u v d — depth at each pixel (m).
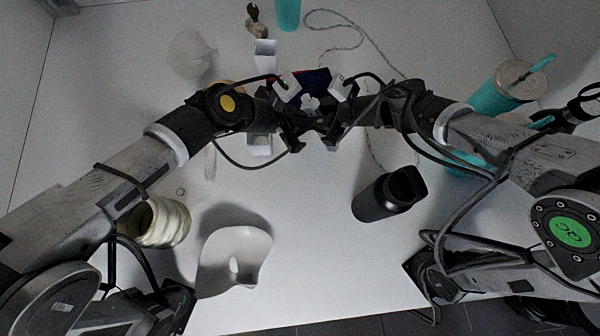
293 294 0.535
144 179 0.243
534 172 0.218
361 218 0.542
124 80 0.721
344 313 0.522
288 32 0.768
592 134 0.564
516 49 0.718
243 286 0.542
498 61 0.720
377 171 0.620
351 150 0.639
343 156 0.634
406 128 0.386
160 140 0.265
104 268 0.558
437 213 0.585
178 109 0.290
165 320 0.403
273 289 0.539
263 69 0.698
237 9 0.802
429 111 0.325
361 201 0.486
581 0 0.555
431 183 0.608
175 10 0.805
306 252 0.562
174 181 0.621
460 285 0.371
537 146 0.225
